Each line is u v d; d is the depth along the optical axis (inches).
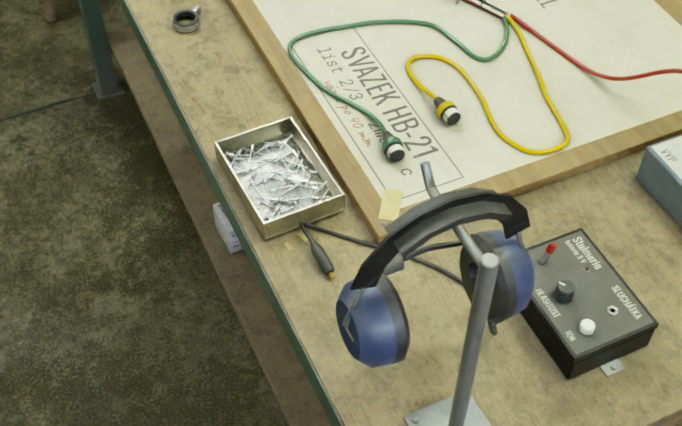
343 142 50.88
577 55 55.70
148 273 87.18
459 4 58.65
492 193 33.91
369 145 50.74
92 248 88.95
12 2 112.47
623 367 42.88
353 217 48.46
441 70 54.69
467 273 38.77
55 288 85.95
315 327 44.14
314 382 43.24
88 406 78.35
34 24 109.90
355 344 35.93
